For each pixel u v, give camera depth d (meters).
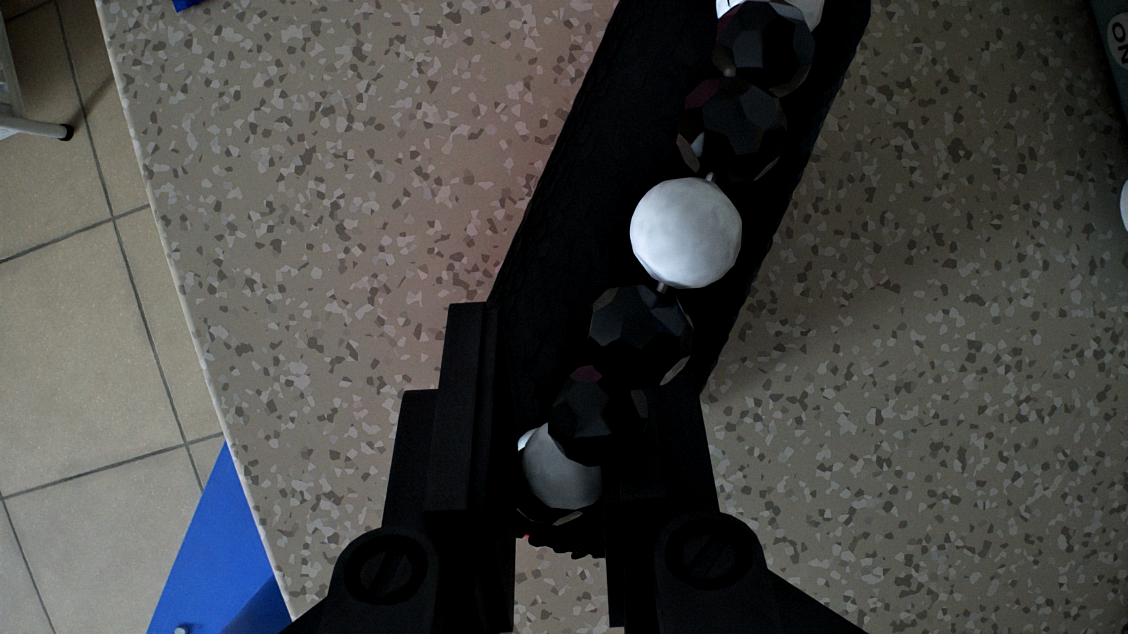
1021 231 0.266
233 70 0.267
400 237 0.271
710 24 0.159
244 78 0.267
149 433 1.209
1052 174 0.264
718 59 0.099
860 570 0.279
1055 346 0.270
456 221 0.270
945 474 0.275
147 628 1.241
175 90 0.268
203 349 0.277
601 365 0.096
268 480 0.281
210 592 1.218
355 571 0.099
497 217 0.270
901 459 0.275
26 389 1.207
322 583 0.284
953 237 0.267
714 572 0.094
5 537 1.233
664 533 0.098
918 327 0.270
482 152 0.268
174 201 0.272
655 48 0.164
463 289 0.273
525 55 0.265
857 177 0.266
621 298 0.095
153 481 1.216
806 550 0.279
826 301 0.270
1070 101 0.261
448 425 0.109
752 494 0.277
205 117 0.269
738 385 0.274
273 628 0.927
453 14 0.264
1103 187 0.264
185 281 0.274
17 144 1.170
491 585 0.111
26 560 1.236
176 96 0.268
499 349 0.126
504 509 0.120
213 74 0.267
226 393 0.278
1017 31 0.260
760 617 0.089
